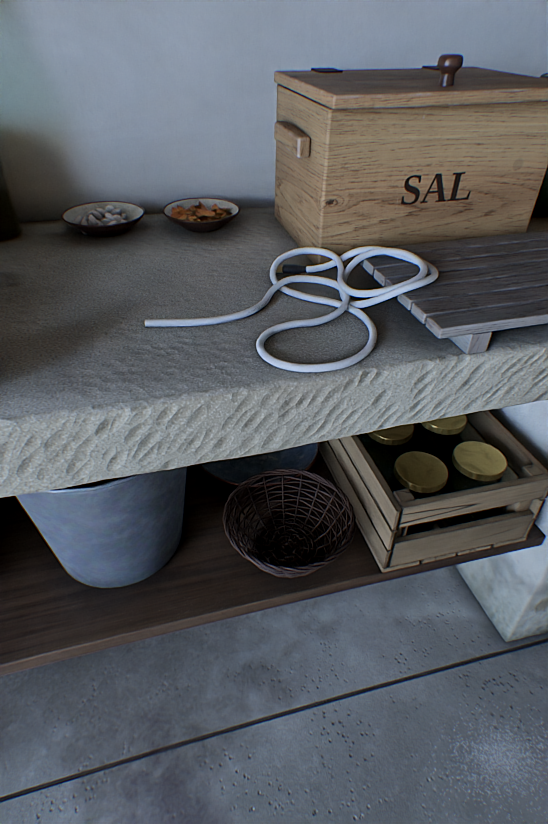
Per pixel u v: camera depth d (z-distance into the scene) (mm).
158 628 808
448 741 986
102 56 770
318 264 715
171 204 857
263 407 511
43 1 720
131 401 474
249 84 838
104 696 1039
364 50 853
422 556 887
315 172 673
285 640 1132
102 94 796
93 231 777
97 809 899
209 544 927
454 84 655
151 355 536
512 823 894
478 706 1035
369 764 954
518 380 591
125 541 773
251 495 935
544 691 1061
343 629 1154
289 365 512
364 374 522
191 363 526
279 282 648
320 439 559
